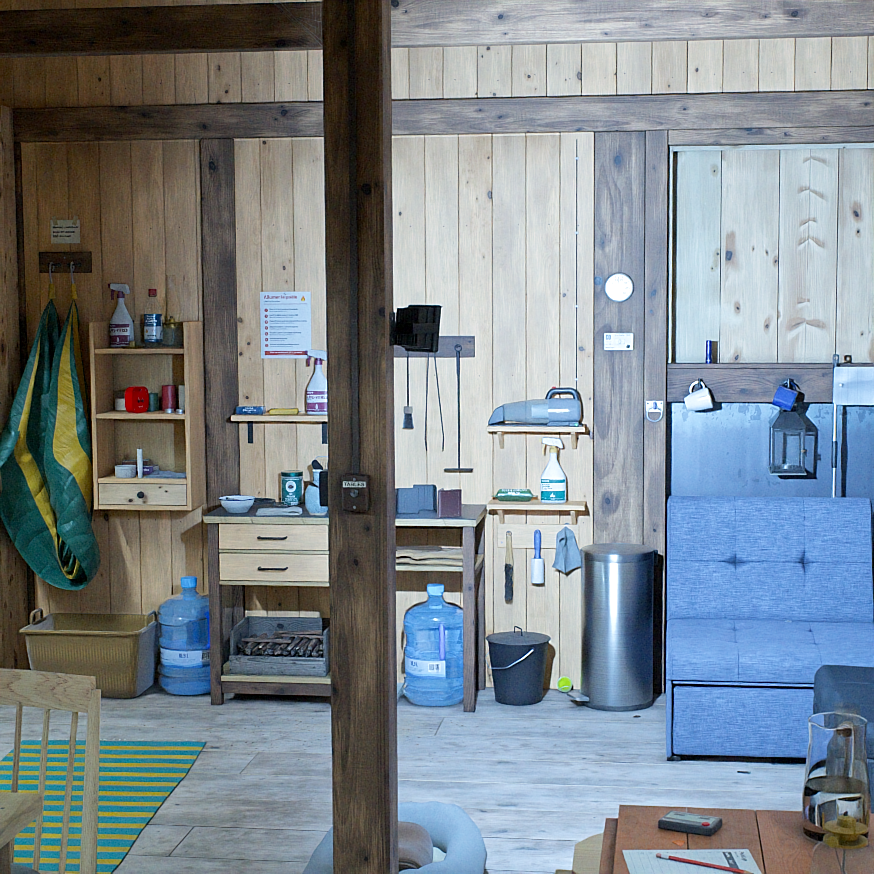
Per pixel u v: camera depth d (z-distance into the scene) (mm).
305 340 7067
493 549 7070
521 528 7013
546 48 6839
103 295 7175
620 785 5724
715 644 6035
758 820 3039
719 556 6548
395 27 5263
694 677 5934
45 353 7088
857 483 6922
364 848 4049
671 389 6889
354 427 3941
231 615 7205
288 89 6982
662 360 6853
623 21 5167
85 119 7079
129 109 7050
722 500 6589
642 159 6823
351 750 4029
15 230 7157
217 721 6590
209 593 6798
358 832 4047
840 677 5534
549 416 6834
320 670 6803
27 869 3499
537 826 5300
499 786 5723
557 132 6853
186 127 7024
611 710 6698
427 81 6901
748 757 6048
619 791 5659
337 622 4003
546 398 6866
